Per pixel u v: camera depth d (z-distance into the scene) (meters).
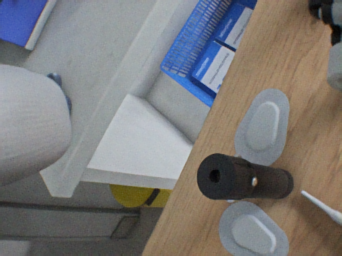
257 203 0.322
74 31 0.535
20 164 0.054
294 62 0.325
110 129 0.782
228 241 0.332
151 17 0.419
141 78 1.194
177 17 1.137
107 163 0.620
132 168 0.661
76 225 1.366
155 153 0.803
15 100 0.054
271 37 0.348
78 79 0.494
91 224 1.419
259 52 0.354
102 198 1.418
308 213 0.286
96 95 0.454
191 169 0.383
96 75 0.464
